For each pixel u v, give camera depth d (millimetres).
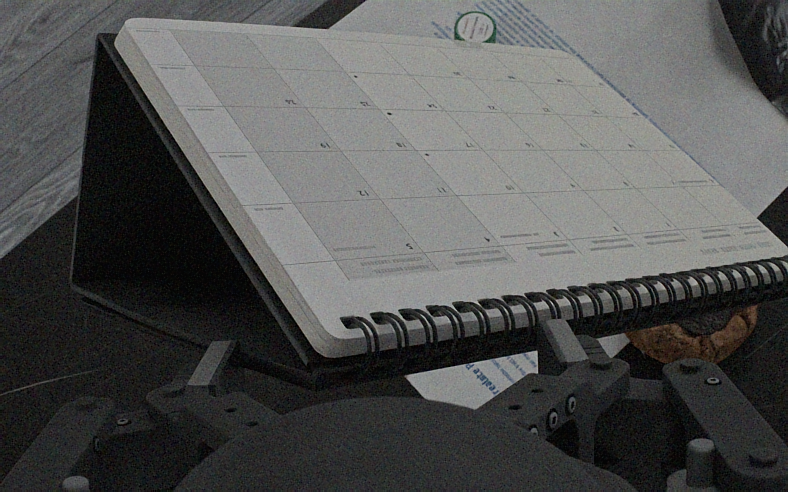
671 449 197
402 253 254
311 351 224
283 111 292
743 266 323
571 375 201
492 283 258
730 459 154
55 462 173
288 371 229
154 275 369
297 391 591
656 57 659
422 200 279
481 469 107
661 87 650
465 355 243
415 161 296
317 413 123
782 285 342
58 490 161
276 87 303
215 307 313
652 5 674
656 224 323
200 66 296
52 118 1533
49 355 609
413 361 238
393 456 107
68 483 163
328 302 227
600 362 203
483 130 331
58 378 603
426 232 266
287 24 1566
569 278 274
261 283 238
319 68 325
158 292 337
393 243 256
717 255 321
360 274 240
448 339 244
